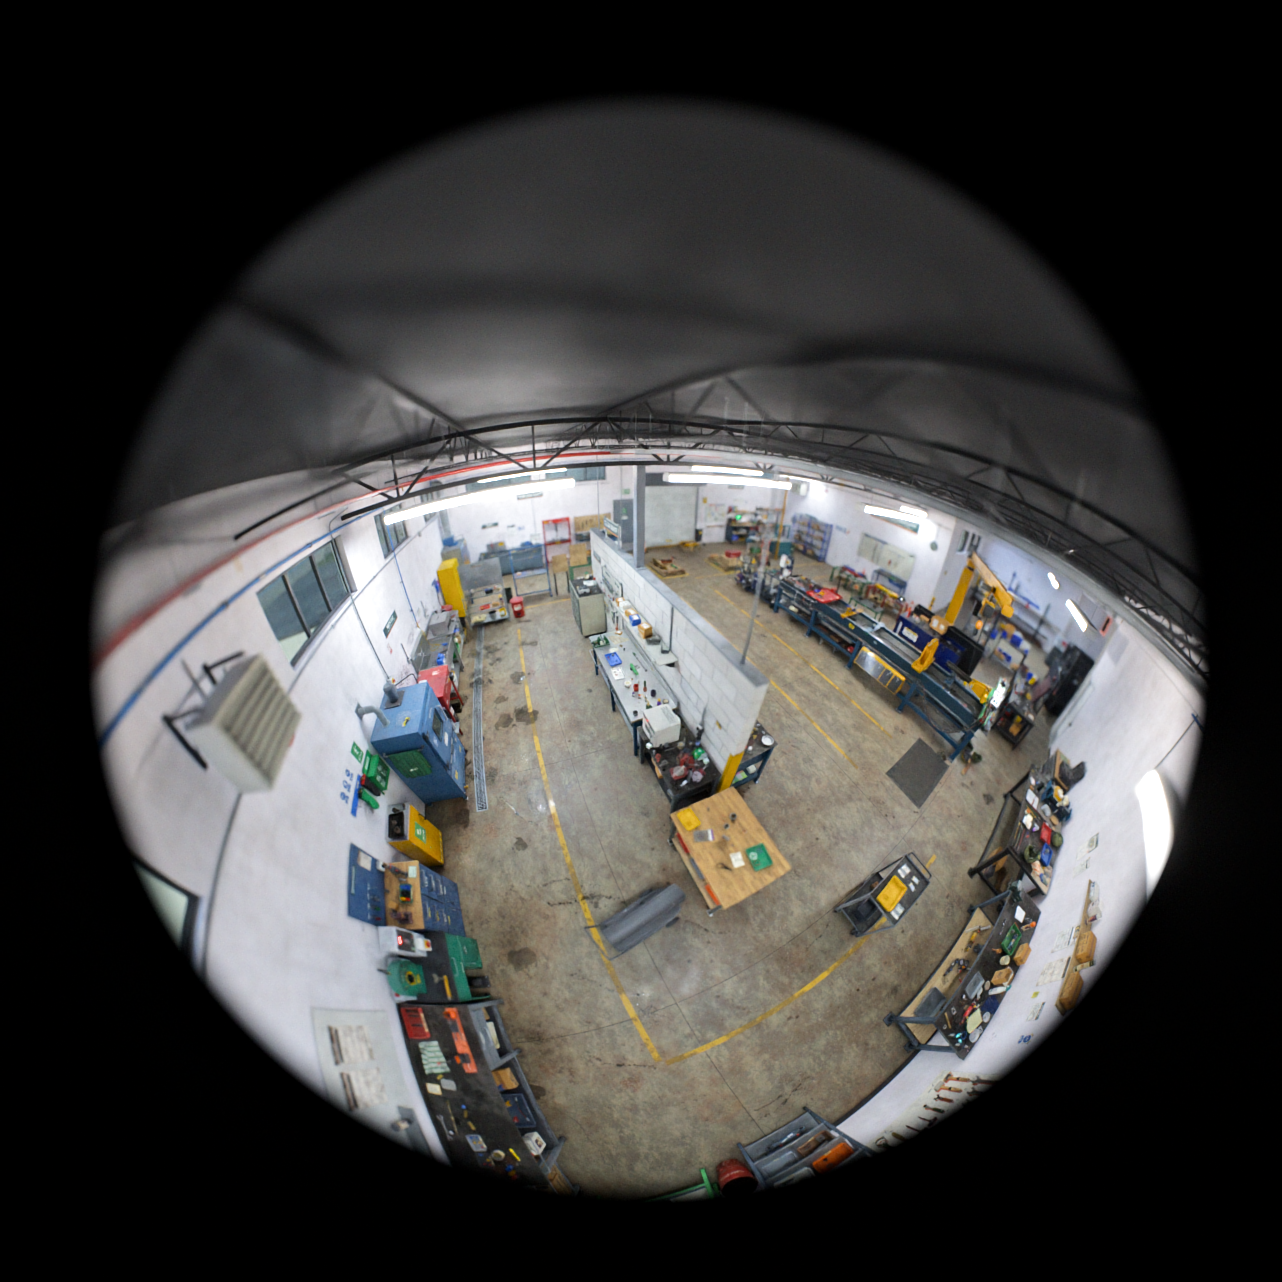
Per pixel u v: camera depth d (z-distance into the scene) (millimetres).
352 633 2645
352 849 1531
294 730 1011
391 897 1625
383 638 3489
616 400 2308
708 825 2775
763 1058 1013
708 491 12118
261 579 1101
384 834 2157
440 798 3378
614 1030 1418
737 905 2643
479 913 2349
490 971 1786
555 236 215
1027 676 4331
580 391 1834
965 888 1946
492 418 2514
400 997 835
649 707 4017
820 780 3996
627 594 5180
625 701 4208
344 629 2472
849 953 1864
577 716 5095
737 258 293
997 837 2324
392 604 3948
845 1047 858
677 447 5502
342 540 2464
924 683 4487
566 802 3782
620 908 2649
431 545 6455
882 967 1567
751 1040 1233
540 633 7154
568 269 338
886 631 5825
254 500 228
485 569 7022
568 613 7946
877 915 2029
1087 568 2135
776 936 2257
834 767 4161
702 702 3510
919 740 4356
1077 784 1449
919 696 5351
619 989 1836
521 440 1606
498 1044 980
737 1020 1468
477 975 1702
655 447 5765
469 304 396
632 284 430
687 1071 988
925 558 7924
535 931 2306
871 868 2717
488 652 6491
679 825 2784
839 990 1508
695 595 8922
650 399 2150
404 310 307
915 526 7930
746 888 2195
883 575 9394
